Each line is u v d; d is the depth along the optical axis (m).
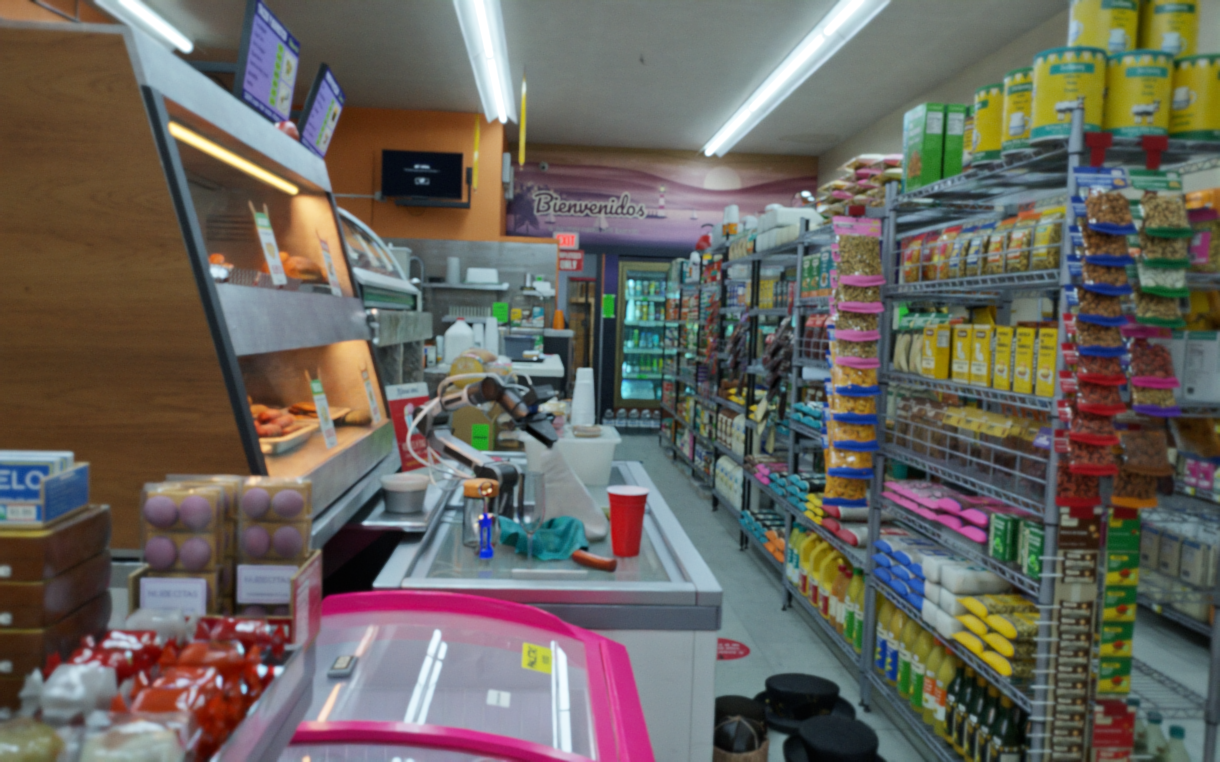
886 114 9.599
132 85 1.473
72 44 1.463
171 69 1.605
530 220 11.889
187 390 1.509
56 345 1.492
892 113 9.501
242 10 6.953
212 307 1.504
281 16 7.064
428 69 8.448
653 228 11.991
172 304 1.499
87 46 1.465
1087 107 2.275
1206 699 2.415
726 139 10.782
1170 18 2.457
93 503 1.512
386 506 2.367
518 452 3.724
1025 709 2.382
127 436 1.508
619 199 11.940
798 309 4.682
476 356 4.172
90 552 0.861
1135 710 2.341
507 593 1.906
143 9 6.840
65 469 0.858
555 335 7.272
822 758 2.957
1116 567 2.306
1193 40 2.465
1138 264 2.213
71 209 1.480
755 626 4.519
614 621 1.924
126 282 1.492
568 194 11.896
